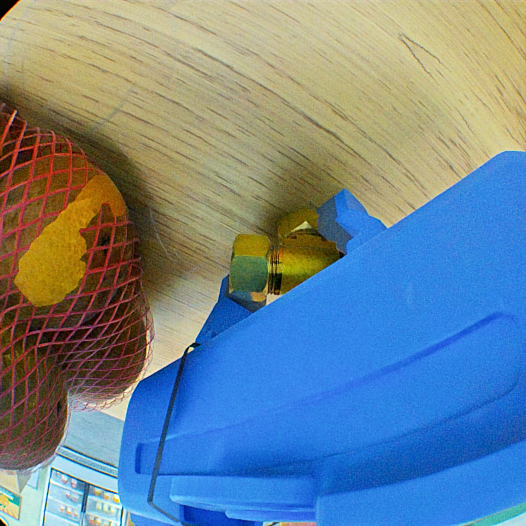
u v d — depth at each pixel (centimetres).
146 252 17.5
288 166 14.2
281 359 8.7
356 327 7.4
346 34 10.2
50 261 9.2
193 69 11.2
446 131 12.6
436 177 14.2
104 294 11.7
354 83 11.6
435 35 9.7
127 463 12.0
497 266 5.3
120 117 12.4
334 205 12.7
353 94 11.9
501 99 11.0
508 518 54.5
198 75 11.4
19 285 8.8
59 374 11.2
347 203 12.1
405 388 5.9
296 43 10.6
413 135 12.9
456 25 9.1
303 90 11.9
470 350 5.2
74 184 9.9
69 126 12.4
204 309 20.4
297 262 13.1
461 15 8.7
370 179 14.5
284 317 9.6
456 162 13.6
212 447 9.1
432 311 6.1
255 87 11.9
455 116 12.1
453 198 7.0
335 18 9.7
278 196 15.2
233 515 6.8
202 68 11.2
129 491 10.5
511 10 7.7
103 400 15.6
